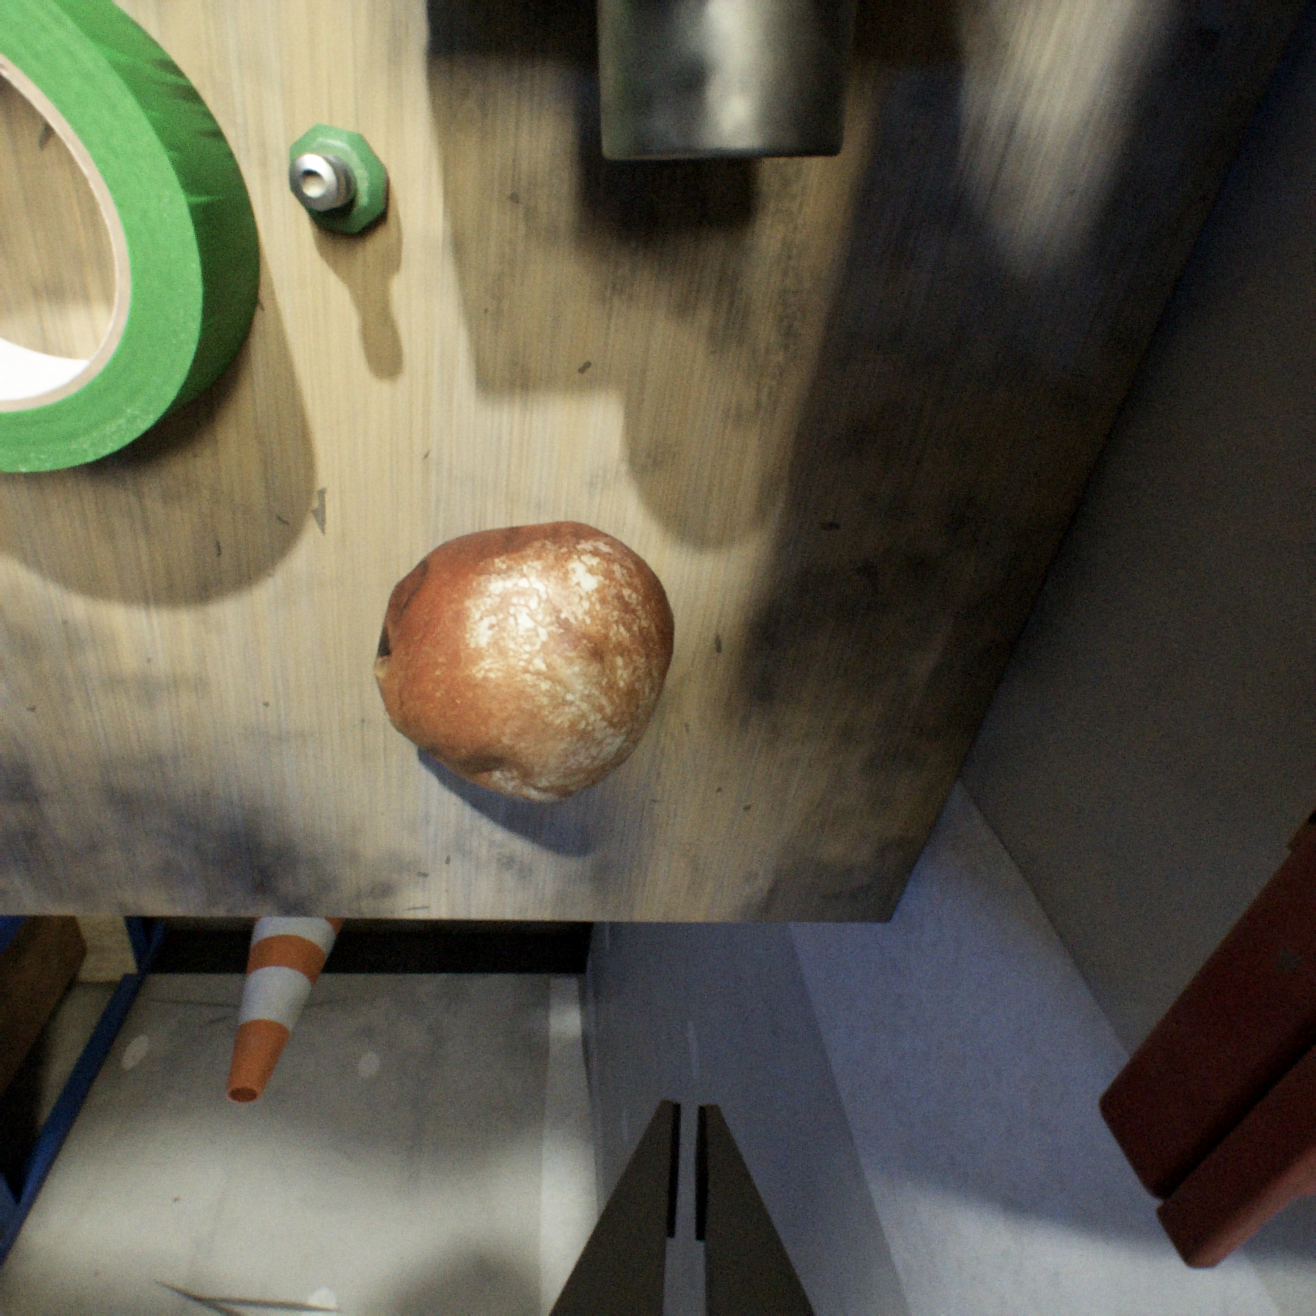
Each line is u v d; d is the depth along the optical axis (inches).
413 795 12.93
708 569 11.40
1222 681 9.20
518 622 9.27
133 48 7.03
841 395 10.31
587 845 13.96
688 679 12.36
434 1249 47.26
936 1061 14.29
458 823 13.35
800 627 12.10
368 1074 55.36
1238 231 9.45
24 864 12.73
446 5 7.81
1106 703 10.94
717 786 13.59
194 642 11.05
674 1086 33.12
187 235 7.04
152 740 11.80
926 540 11.57
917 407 10.51
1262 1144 3.09
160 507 10.03
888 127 8.79
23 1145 48.71
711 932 29.36
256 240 8.57
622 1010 46.62
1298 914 3.01
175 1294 43.78
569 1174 51.87
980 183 9.20
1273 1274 8.18
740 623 11.94
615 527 10.90
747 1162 23.74
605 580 9.70
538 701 9.31
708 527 11.06
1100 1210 10.39
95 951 56.21
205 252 7.27
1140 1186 9.80
